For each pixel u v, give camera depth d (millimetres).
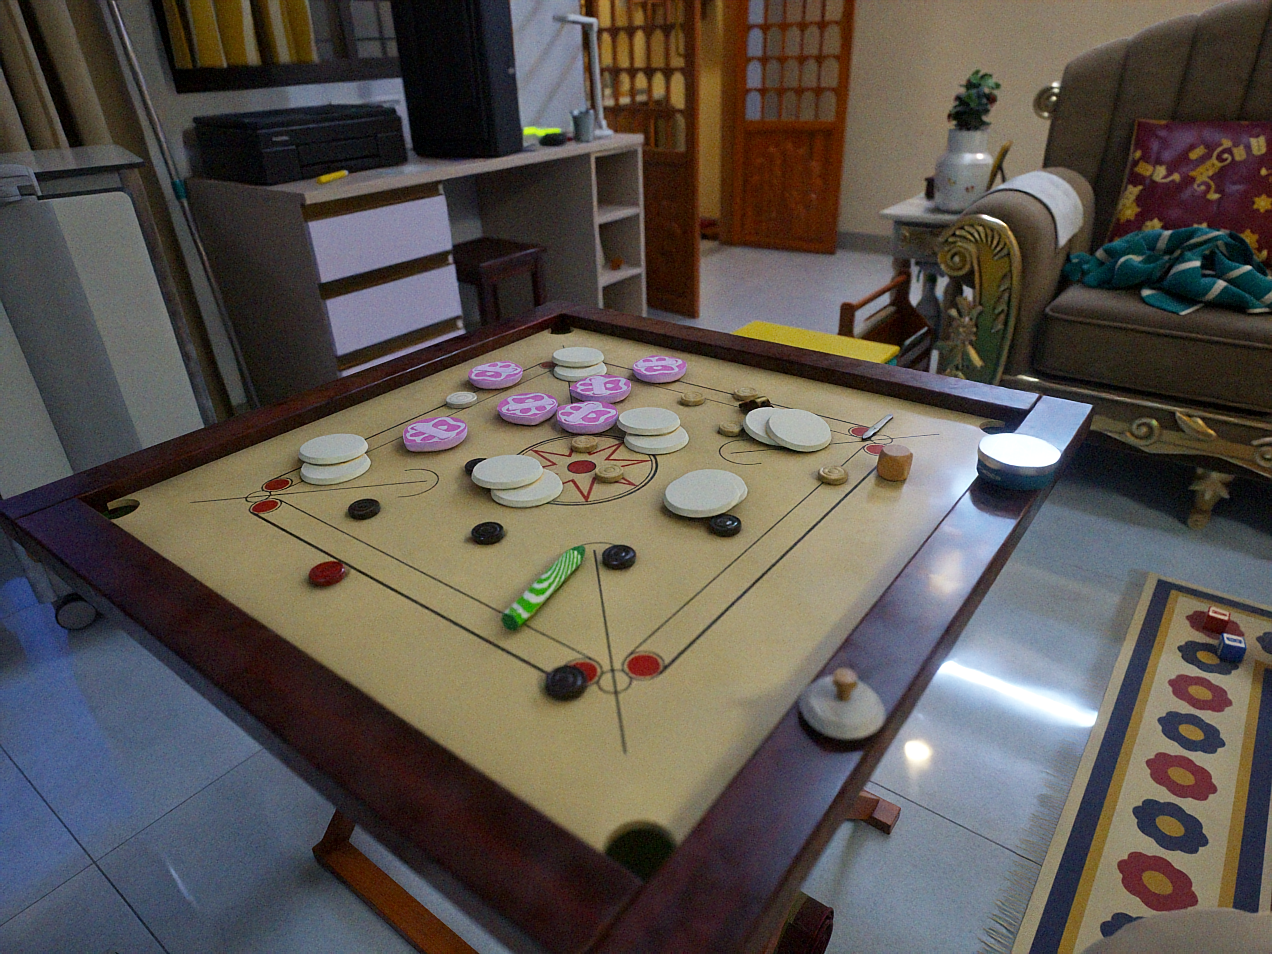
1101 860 1129
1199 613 1590
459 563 738
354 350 2105
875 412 999
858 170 4160
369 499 833
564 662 616
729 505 785
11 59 1695
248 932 1085
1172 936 604
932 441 923
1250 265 1796
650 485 855
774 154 4170
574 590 696
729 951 397
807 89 3964
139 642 669
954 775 1273
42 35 1737
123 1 1975
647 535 769
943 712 1391
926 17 3694
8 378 1362
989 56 3604
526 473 849
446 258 2275
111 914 1115
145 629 640
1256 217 1950
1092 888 1093
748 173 4292
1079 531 1870
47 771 1344
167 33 2111
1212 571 1718
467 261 2501
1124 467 2131
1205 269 1783
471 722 564
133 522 824
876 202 4169
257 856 1188
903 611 624
